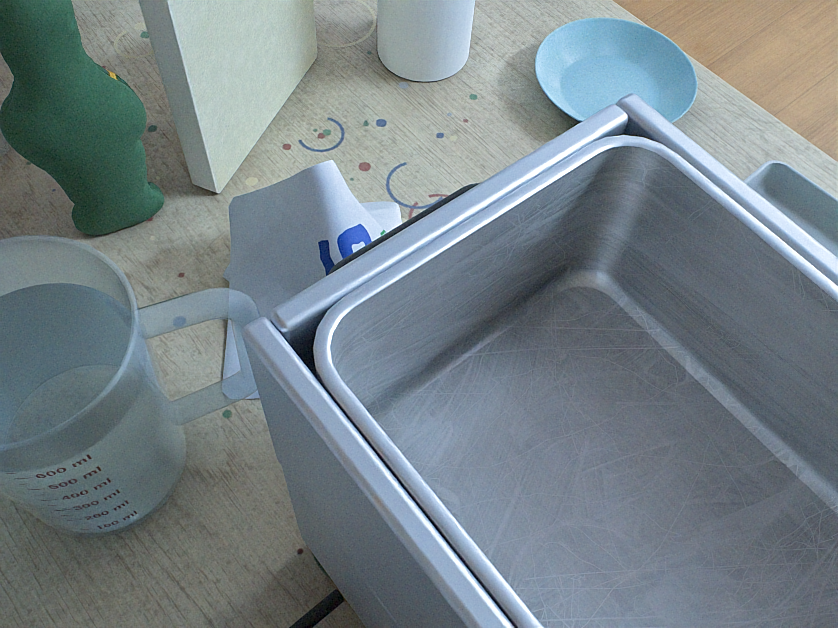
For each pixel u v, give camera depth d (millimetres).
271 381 246
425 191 560
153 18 432
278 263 483
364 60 623
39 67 409
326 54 625
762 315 291
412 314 284
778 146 597
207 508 441
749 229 275
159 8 424
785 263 270
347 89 607
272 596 419
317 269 467
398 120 593
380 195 557
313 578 424
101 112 444
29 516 434
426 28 571
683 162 287
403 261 260
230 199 549
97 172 474
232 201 509
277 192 480
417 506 220
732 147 594
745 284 290
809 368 286
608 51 633
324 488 272
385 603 299
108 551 427
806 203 560
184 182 555
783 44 1943
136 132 469
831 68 1908
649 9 1987
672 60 617
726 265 293
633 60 630
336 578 387
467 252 277
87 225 516
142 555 426
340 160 571
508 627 205
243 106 537
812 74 1894
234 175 560
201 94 482
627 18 662
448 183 565
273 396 258
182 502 442
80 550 426
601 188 310
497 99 608
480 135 589
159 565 424
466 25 588
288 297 481
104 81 439
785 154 593
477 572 212
